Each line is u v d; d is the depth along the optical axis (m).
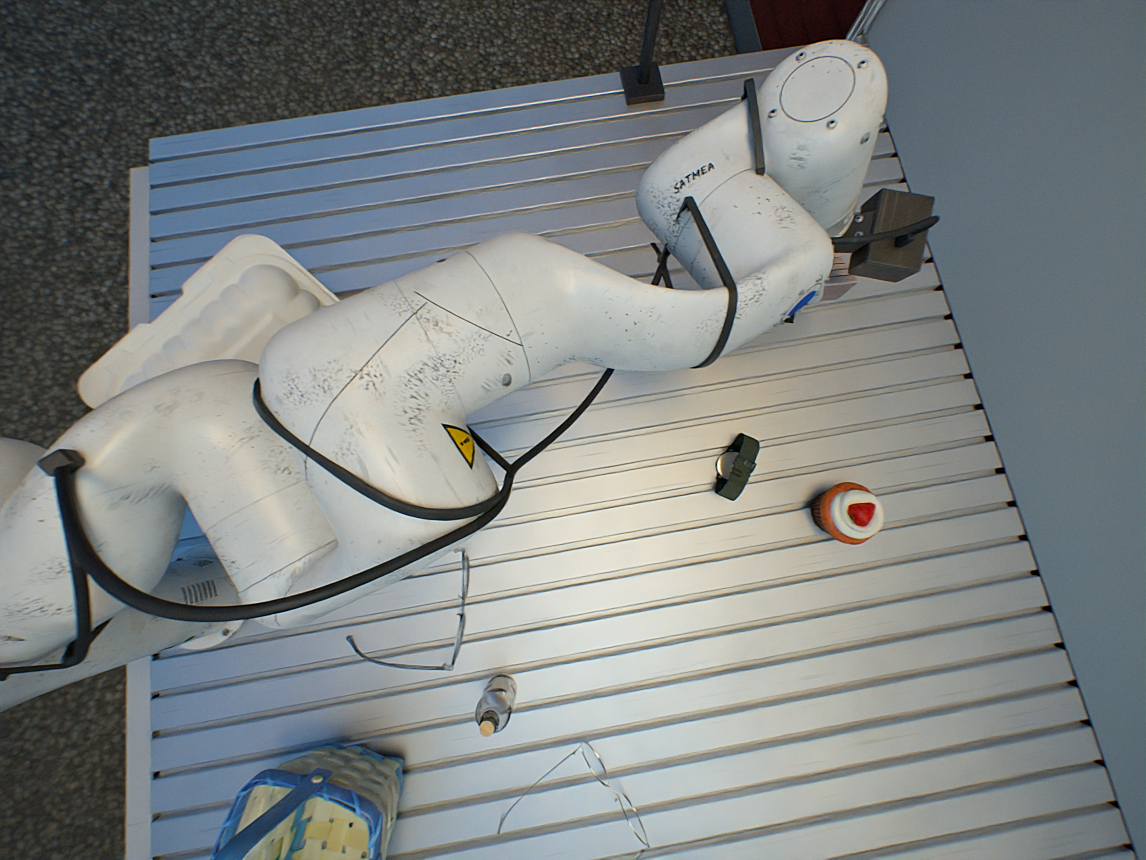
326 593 0.180
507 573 0.592
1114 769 0.543
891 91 0.697
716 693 0.566
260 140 0.708
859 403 0.634
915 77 0.652
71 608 0.247
